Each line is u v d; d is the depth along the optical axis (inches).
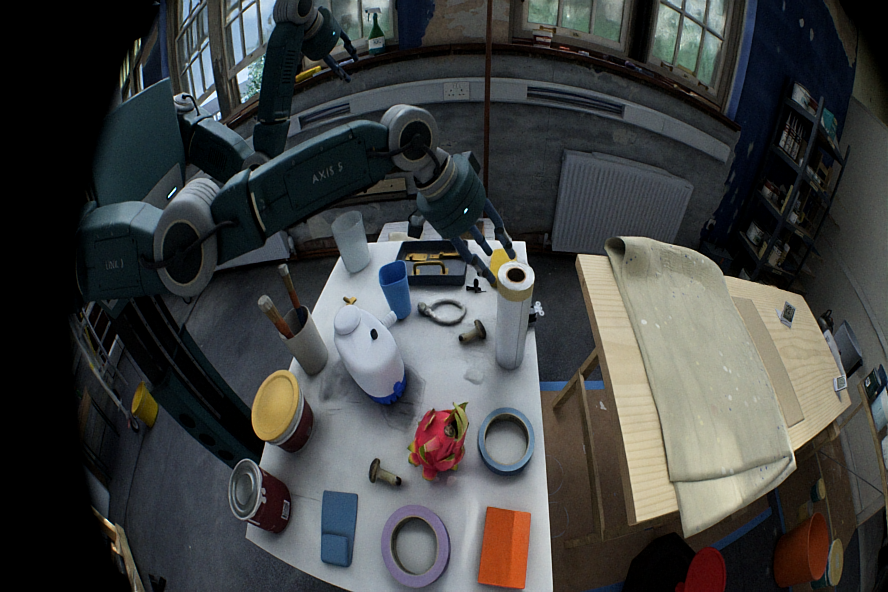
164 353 9.54
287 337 16.18
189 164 38.61
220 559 22.82
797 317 27.71
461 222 14.85
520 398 19.78
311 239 70.45
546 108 51.75
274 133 13.11
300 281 69.01
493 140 56.91
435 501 15.26
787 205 42.46
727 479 14.92
